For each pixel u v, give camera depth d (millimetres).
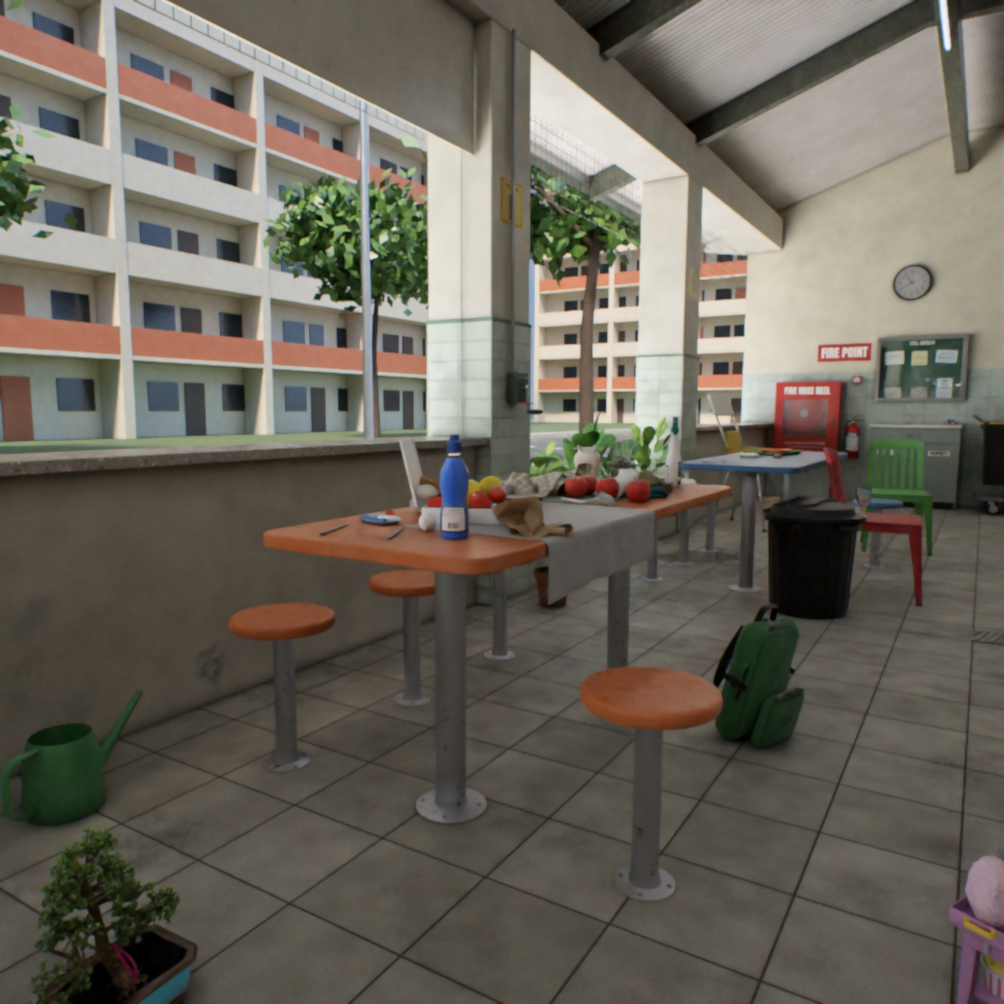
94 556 2369
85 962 1249
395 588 2623
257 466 2880
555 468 5031
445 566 1554
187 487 2631
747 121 6282
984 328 8280
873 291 8800
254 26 2749
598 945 1522
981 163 8149
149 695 2561
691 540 6302
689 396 6707
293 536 1785
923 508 5660
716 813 2023
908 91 6988
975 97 7321
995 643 3514
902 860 1813
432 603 3873
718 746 2428
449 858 1816
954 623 3849
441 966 1463
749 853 1840
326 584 3228
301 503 3079
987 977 1355
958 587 4640
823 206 8984
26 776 1951
